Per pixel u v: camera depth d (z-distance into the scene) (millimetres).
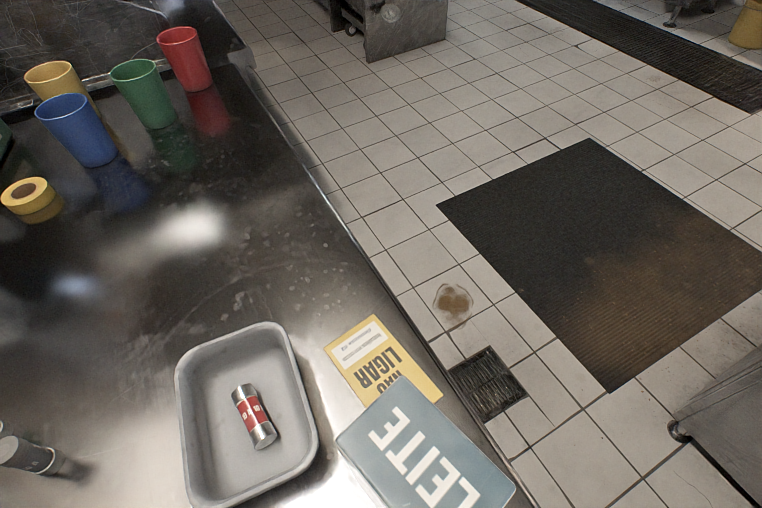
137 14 775
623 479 1122
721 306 1441
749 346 1348
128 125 720
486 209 1783
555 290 1508
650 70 2465
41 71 676
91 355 443
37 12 704
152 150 671
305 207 574
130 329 461
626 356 1340
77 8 726
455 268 1592
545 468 1147
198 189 606
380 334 442
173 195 600
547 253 1619
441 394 399
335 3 2814
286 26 3054
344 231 542
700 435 1064
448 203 1815
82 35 756
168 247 536
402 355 426
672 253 1596
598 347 1363
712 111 2179
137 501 354
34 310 482
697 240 1630
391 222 1759
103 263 523
